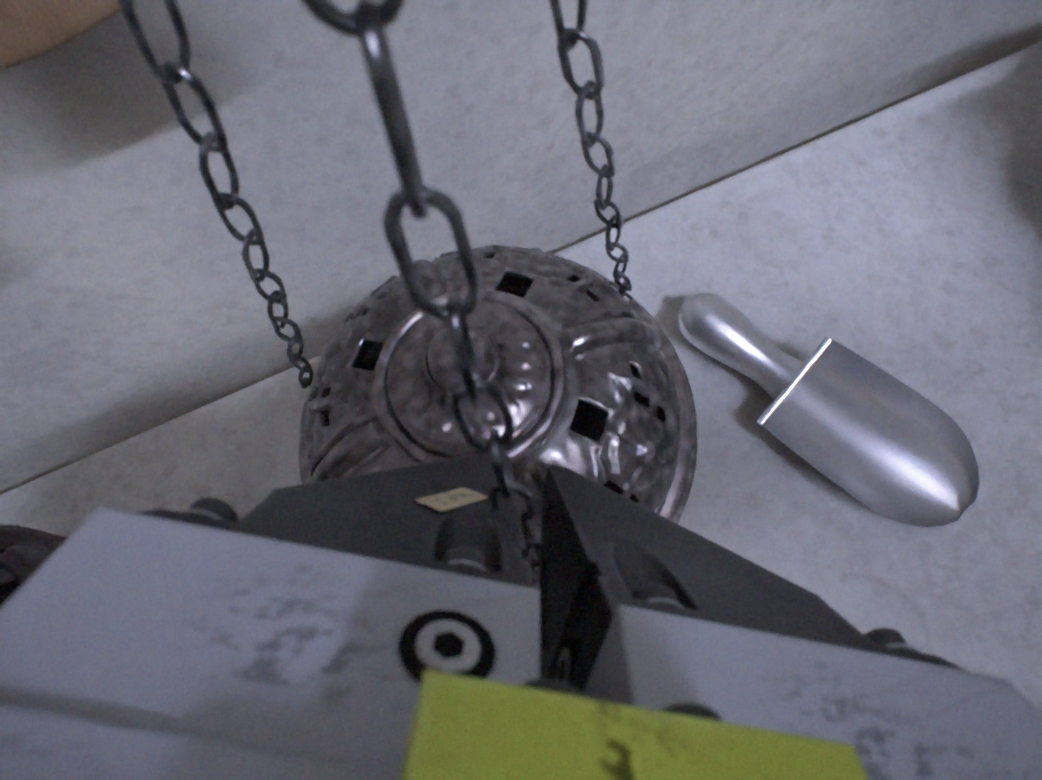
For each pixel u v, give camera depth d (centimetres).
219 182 23.0
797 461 26.2
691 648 6.2
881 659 6.6
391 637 5.5
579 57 24.8
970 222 28.9
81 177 20.6
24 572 15.3
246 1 18.0
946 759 5.7
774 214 30.0
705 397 27.4
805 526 25.4
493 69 23.6
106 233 22.9
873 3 29.1
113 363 29.3
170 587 5.5
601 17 23.5
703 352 27.0
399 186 26.9
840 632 7.5
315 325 33.3
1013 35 36.5
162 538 5.9
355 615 5.7
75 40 17.1
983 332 27.3
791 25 28.1
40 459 33.6
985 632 23.7
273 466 28.2
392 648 5.5
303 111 21.8
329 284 30.7
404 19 20.4
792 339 27.9
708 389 27.5
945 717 6.1
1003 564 24.3
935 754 5.7
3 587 15.7
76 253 23.1
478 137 26.3
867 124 31.1
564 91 26.0
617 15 23.7
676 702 5.6
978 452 25.7
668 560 8.7
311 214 26.2
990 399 26.4
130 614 5.2
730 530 25.6
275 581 5.8
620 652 6.1
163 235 24.0
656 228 30.3
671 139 31.8
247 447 28.6
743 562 9.3
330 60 20.6
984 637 23.6
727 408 27.2
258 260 27.3
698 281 29.2
